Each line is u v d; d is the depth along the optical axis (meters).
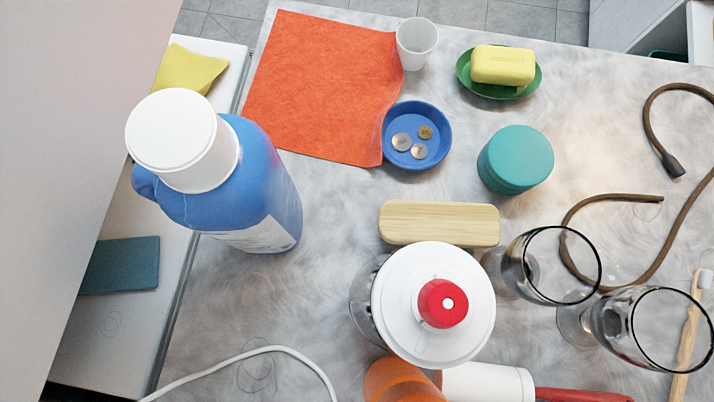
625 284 0.485
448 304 0.196
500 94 0.550
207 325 0.473
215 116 0.231
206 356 0.464
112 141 0.354
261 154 0.289
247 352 0.460
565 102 0.550
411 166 0.511
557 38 1.622
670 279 0.486
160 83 0.595
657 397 0.451
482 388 0.411
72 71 0.296
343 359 0.463
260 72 0.562
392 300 0.223
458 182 0.520
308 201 0.514
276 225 0.355
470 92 0.555
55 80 0.282
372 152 0.519
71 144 0.307
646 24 1.149
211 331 0.471
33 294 0.297
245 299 0.481
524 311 0.476
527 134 0.487
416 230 0.461
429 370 0.459
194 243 0.571
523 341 0.467
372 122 0.538
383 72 0.561
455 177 0.522
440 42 0.577
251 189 0.278
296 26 0.582
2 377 0.283
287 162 0.528
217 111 0.603
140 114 0.229
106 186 0.357
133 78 0.367
